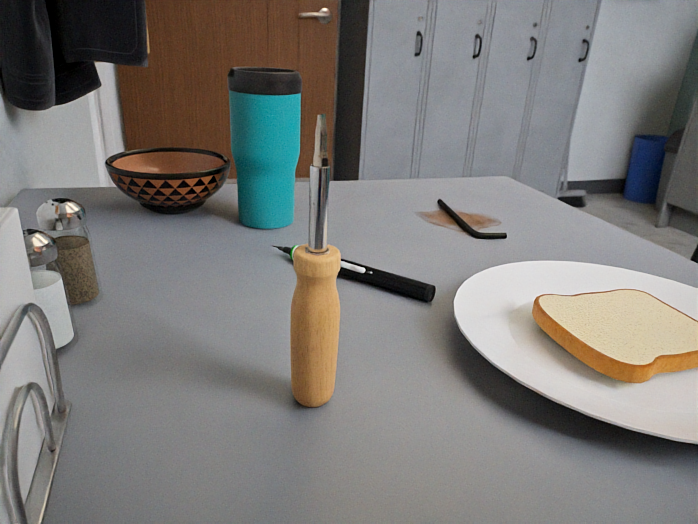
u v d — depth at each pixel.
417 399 0.363
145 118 2.554
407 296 0.502
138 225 0.636
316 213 0.300
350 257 0.581
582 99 3.428
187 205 0.664
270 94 0.578
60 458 0.300
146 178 0.610
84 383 0.361
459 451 0.320
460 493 0.291
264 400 0.354
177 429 0.325
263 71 0.636
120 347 0.402
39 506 0.267
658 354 0.381
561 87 2.837
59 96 0.825
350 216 0.707
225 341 0.416
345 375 0.383
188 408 0.343
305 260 0.304
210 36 2.487
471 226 0.693
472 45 2.610
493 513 0.281
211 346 0.409
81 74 0.849
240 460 0.305
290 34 2.569
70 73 0.832
